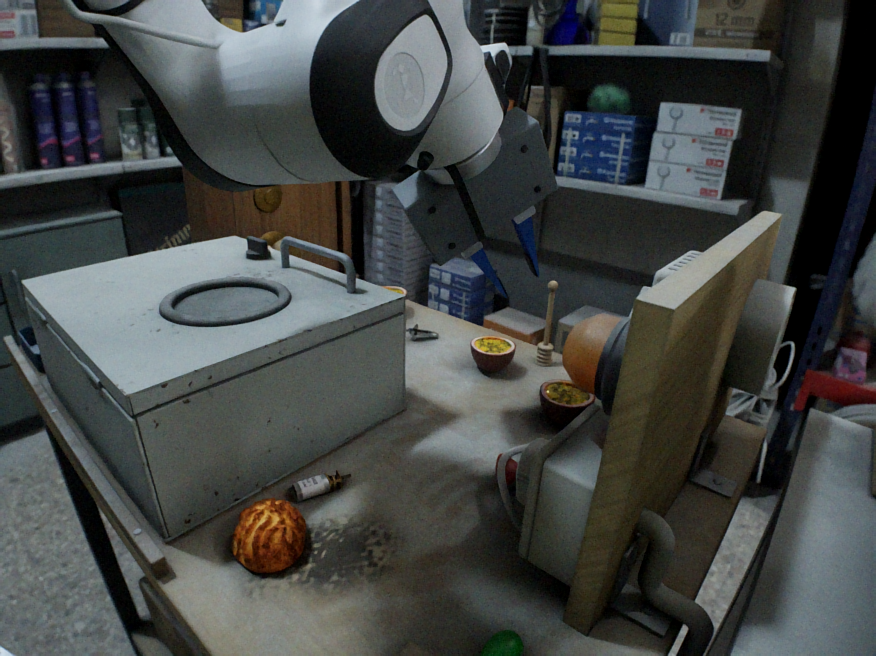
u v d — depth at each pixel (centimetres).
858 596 28.7
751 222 41.6
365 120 25.4
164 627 77.0
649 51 147.7
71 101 150.8
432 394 57.7
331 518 40.2
